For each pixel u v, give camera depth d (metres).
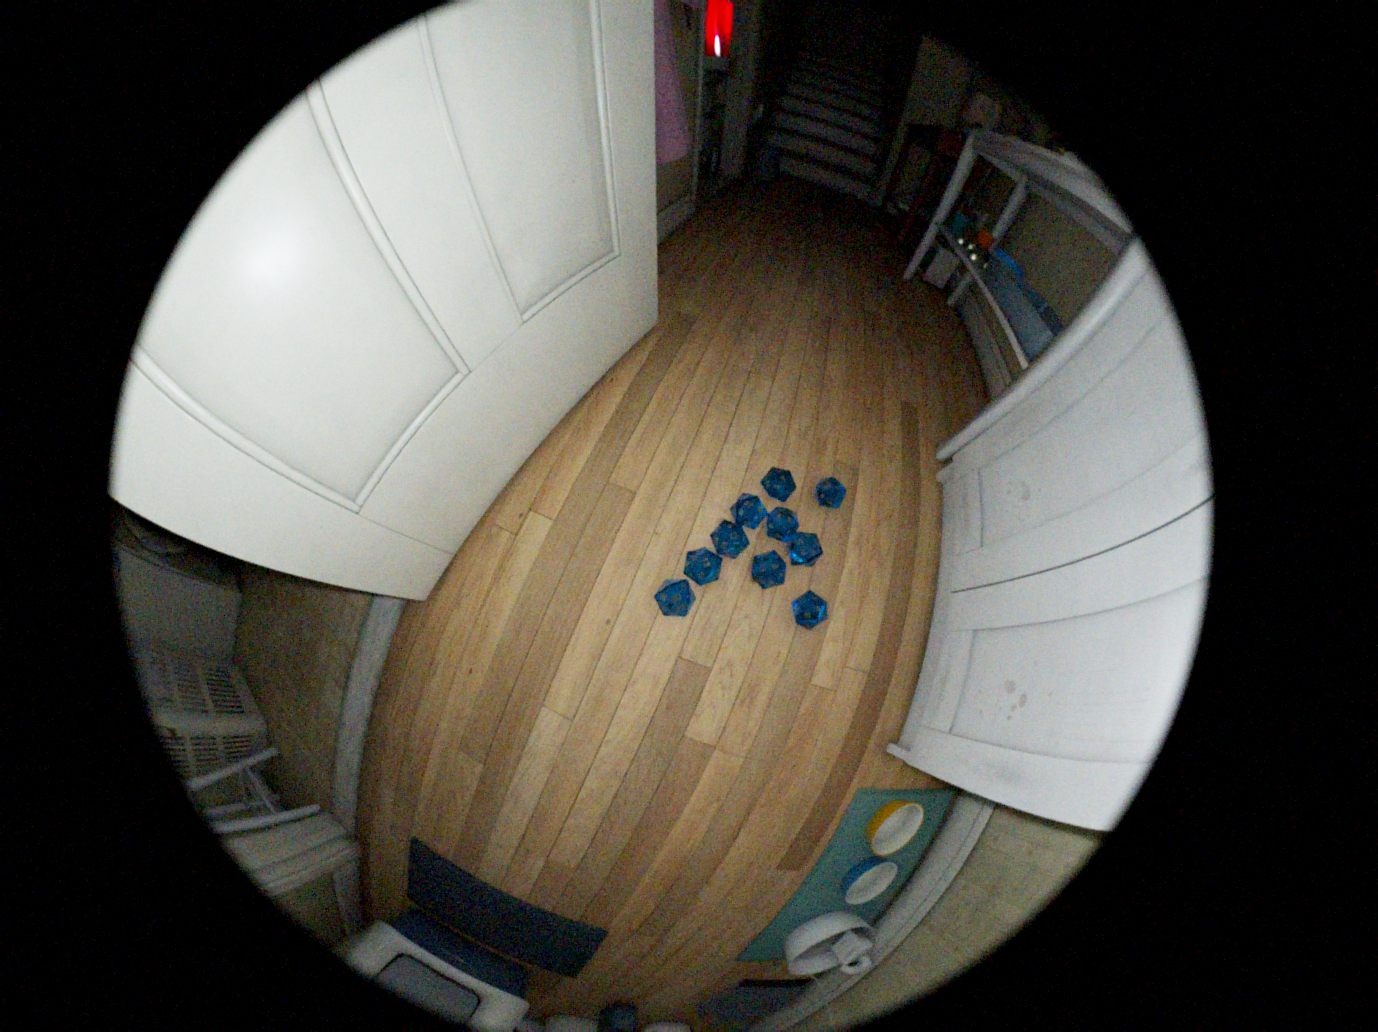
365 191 0.099
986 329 0.683
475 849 0.329
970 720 0.256
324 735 0.369
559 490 0.570
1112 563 0.107
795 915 0.263
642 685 0.461
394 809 0.335
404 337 0.246
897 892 0.242
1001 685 0.233
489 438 0.457
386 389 0.261
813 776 0.397
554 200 0.277
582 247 0.376
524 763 0.410
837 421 0.623
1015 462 0.324
